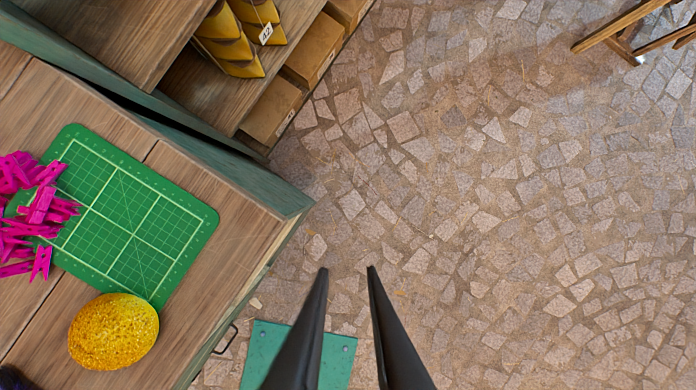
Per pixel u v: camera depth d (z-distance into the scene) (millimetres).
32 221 209
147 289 241
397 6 1060
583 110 1124
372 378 1078
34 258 236
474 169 1095
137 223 239
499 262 1108
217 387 1036
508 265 1111
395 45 1060
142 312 223
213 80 609
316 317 93
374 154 1062
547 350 1132
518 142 1107
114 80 297
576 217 1130
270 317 1045
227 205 247
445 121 1080
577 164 1127
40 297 237
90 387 242
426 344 1094
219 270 248
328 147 1049
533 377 1131
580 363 1143
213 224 244
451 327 1098
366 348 1074
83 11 328
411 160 1075
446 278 1093
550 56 1108
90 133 235
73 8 327
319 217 1051
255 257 250
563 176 1122
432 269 1090
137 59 333
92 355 206
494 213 1104
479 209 1099
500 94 1095
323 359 1050
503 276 1112
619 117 1136
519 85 1100
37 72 234
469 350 1105
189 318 247
